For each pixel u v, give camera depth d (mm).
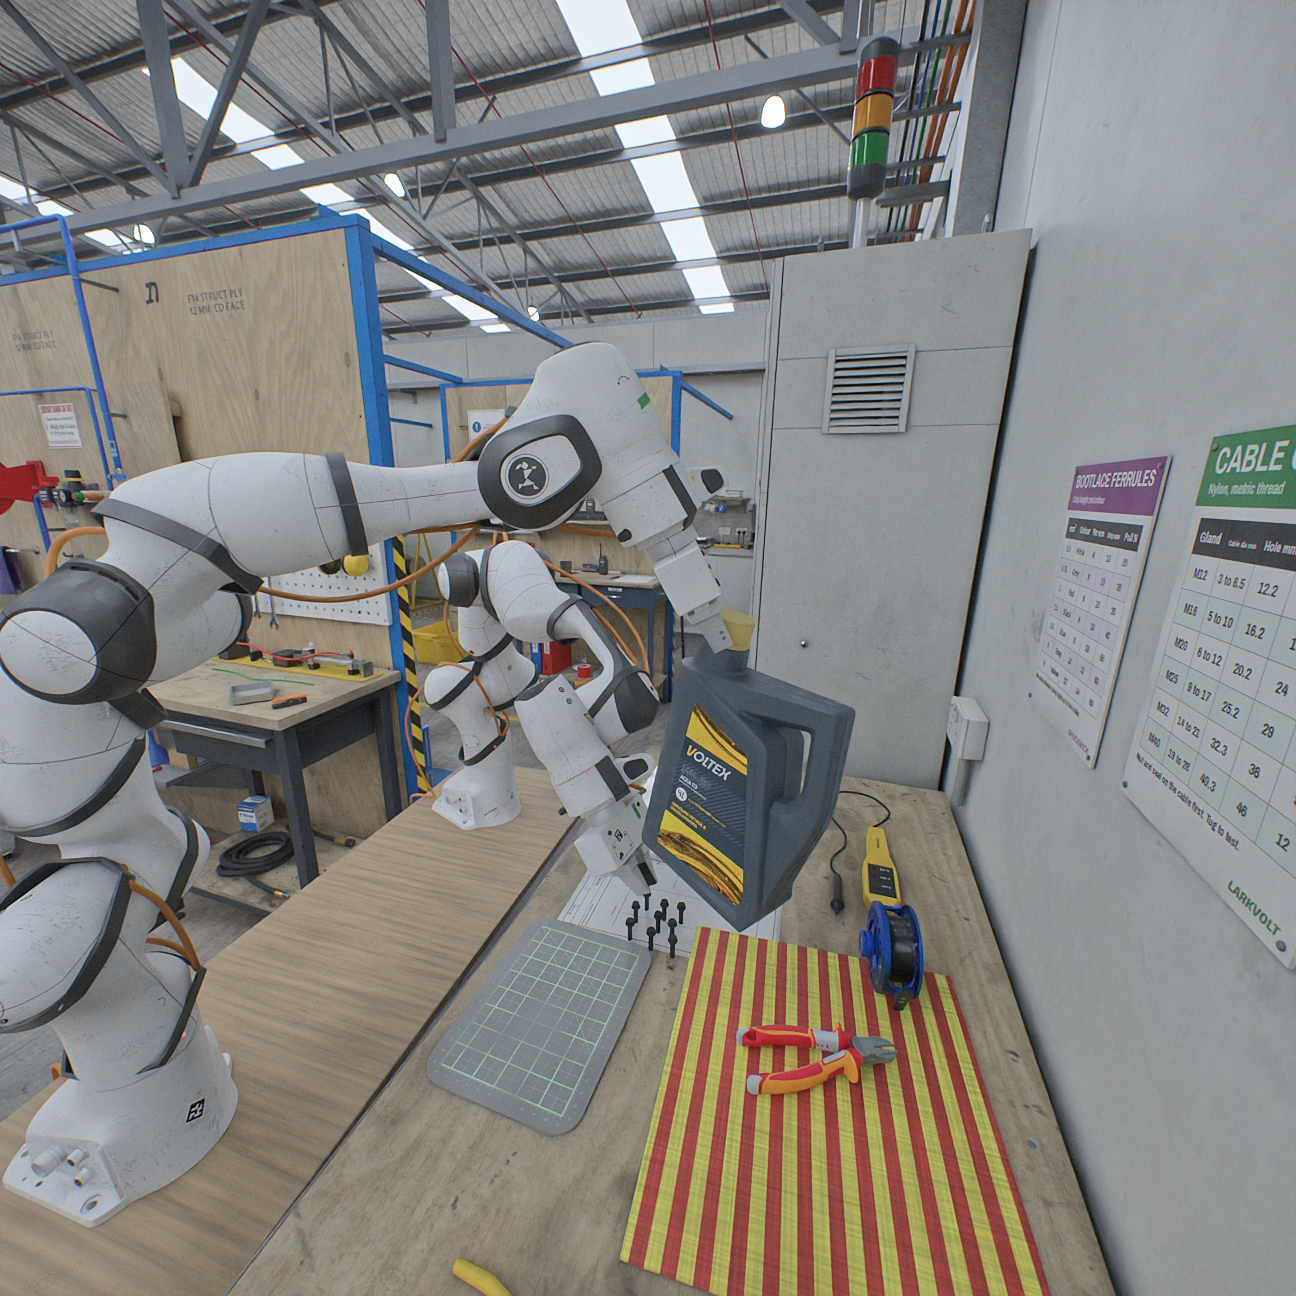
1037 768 708
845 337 1049
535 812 1390
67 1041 582
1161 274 533
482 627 1162
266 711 1537
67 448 2078
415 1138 514
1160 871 442
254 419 1833
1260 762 348
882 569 1127
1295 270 367
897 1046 604
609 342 6020
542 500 487
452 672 1237
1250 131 426
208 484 466
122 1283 561
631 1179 486
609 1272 428
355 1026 832
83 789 529
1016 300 954
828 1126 526
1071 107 839
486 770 1305
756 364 5388
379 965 939
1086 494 637
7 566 2405
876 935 662
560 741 710
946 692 1146
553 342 2873
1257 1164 325
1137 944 462
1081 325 714
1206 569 417
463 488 597
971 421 1018
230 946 973
